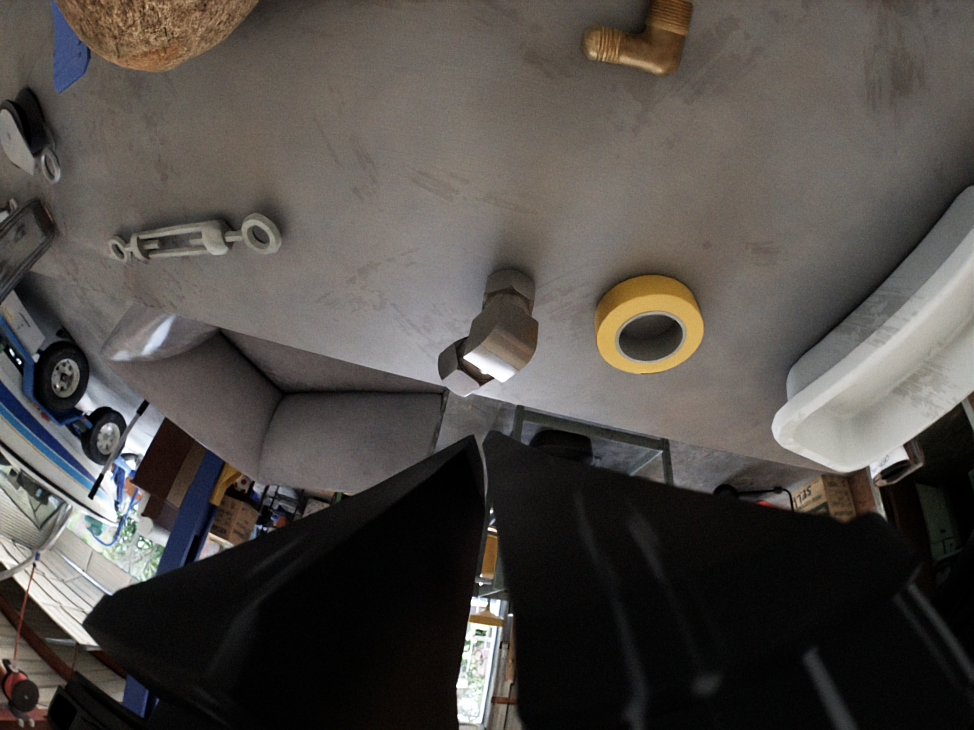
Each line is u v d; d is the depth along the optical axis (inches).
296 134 6.03
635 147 5.51
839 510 69.69
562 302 8.49
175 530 84.05
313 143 6.18
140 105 5.10
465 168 6.38
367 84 5.24
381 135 6.01
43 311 76.53
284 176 6.79
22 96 3.30
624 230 6.81
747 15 3.14
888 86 2.71
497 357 6.99
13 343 56.65
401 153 6.27
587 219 6.79
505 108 5.40
